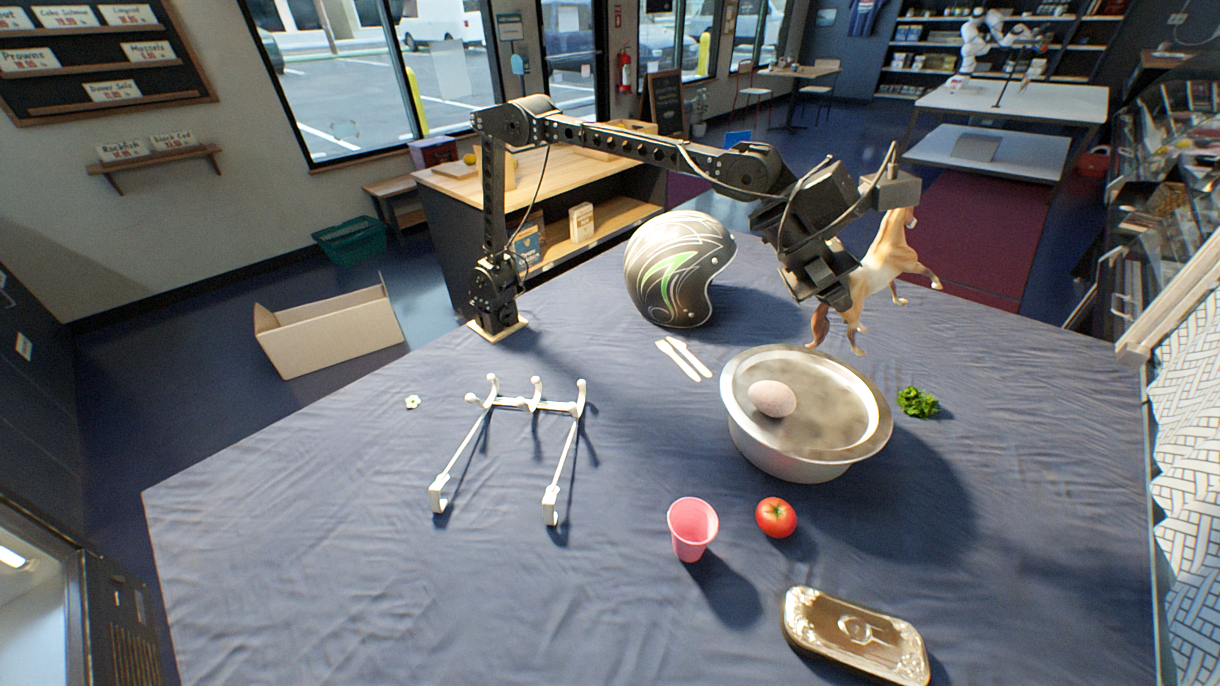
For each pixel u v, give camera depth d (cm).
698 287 99.7
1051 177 368.9
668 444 81.4
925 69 651.0
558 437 83.4
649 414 87.4
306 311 259.5
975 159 409.3
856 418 72.0
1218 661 48.6
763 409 70.8
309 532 69.6
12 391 162.1
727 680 52.9
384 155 343.0
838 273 55.6
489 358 102.8
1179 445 72.2
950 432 81.7
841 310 59.7
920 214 370.6
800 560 63.9
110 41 227.7
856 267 54.3
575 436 83.5
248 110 278.4
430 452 81.4
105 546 157.5
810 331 107.5
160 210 267.5
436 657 55.6
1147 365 130.8
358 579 63.6
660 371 97.5
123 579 126.8
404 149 355.1
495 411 89.2
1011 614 57.7
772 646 55.6
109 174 244.2
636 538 67.3
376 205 345.1
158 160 244.8
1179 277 87.3
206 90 260.2
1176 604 56.4
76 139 233.4
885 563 63.3
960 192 408.4
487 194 86.6
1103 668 52.8
